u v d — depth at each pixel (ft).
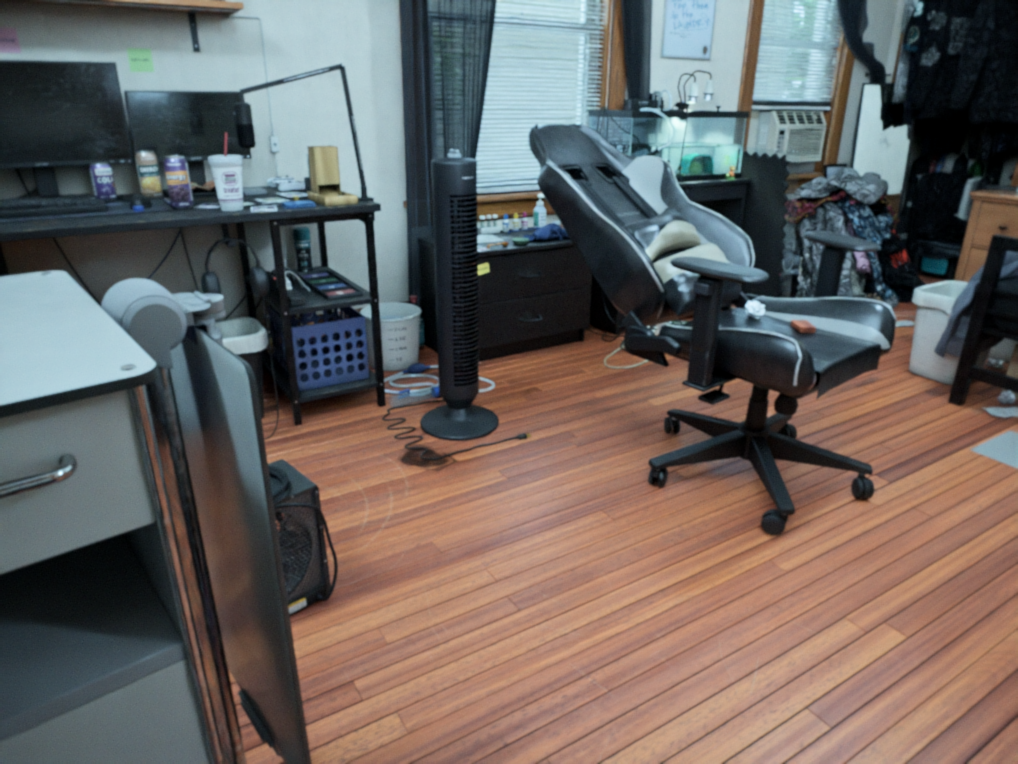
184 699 2.115
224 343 7.364
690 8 11.591
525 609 5.083
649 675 4.501
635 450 7.420
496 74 10.225
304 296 7.951
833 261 6.719
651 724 4.143
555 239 9.944
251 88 6.711
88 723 1.934
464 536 5.931
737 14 12.213
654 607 5.112
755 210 11.635
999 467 7.117
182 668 2.079
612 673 4.516
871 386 9.152
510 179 10.919
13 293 2.382
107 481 1.779
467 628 4.894
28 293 2.383
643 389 8.996
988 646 4.746
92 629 2.099
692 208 7.511
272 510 2.214
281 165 9.004
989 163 15.471
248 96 8.533
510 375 9.417
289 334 7.515
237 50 8.305
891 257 13.665
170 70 8.008
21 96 6.987
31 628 2.098
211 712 2.175
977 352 8.326
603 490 6.651
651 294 6.384
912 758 3.934
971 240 12.737
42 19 7.242
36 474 1.603
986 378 8.221
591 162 7.782
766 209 11.436
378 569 5.503
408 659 4.616
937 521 6.185
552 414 8.257
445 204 6.877
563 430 7.859
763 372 5.540
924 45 13.370
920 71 13.508
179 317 2.238
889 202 13.638
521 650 4.701
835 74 14.148
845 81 14.223
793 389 5.407
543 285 9.854
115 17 7.570
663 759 3.919
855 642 4.784
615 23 10.888
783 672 4.528
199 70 8.164
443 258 7.100
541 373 9.495
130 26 7.668
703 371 5.764
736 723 4.152
